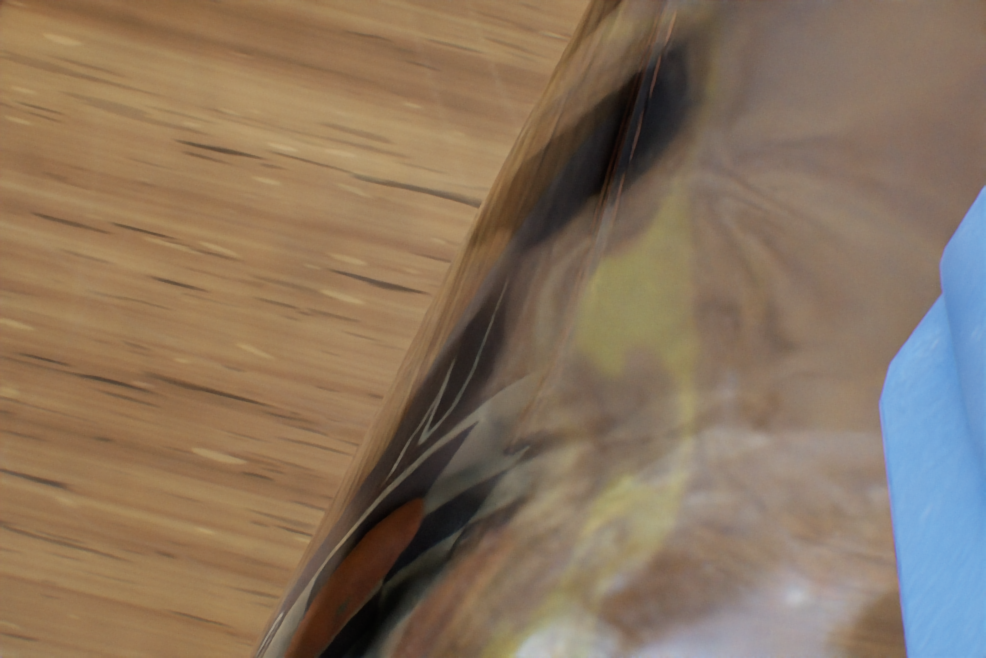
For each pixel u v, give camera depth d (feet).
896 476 0.220
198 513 0.710
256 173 0.693
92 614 0.710
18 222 0.684
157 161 0.687
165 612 0.714
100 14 0.676
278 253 0.698
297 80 0.689
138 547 0.709
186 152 0.688
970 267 0.226
